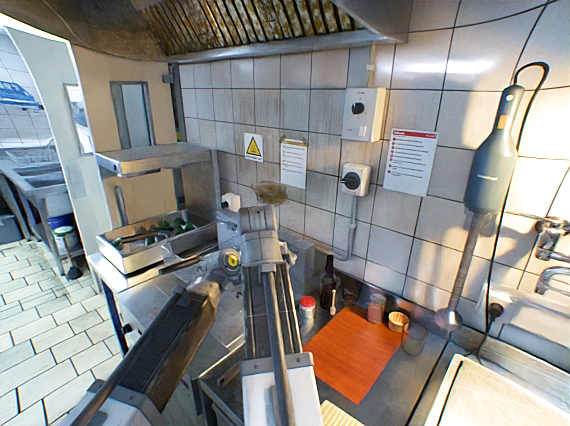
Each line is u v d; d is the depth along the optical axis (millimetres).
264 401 320
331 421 763
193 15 1204
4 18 2696
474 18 756
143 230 1699
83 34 1275
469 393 587
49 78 1987
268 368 340
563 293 709
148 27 1437
